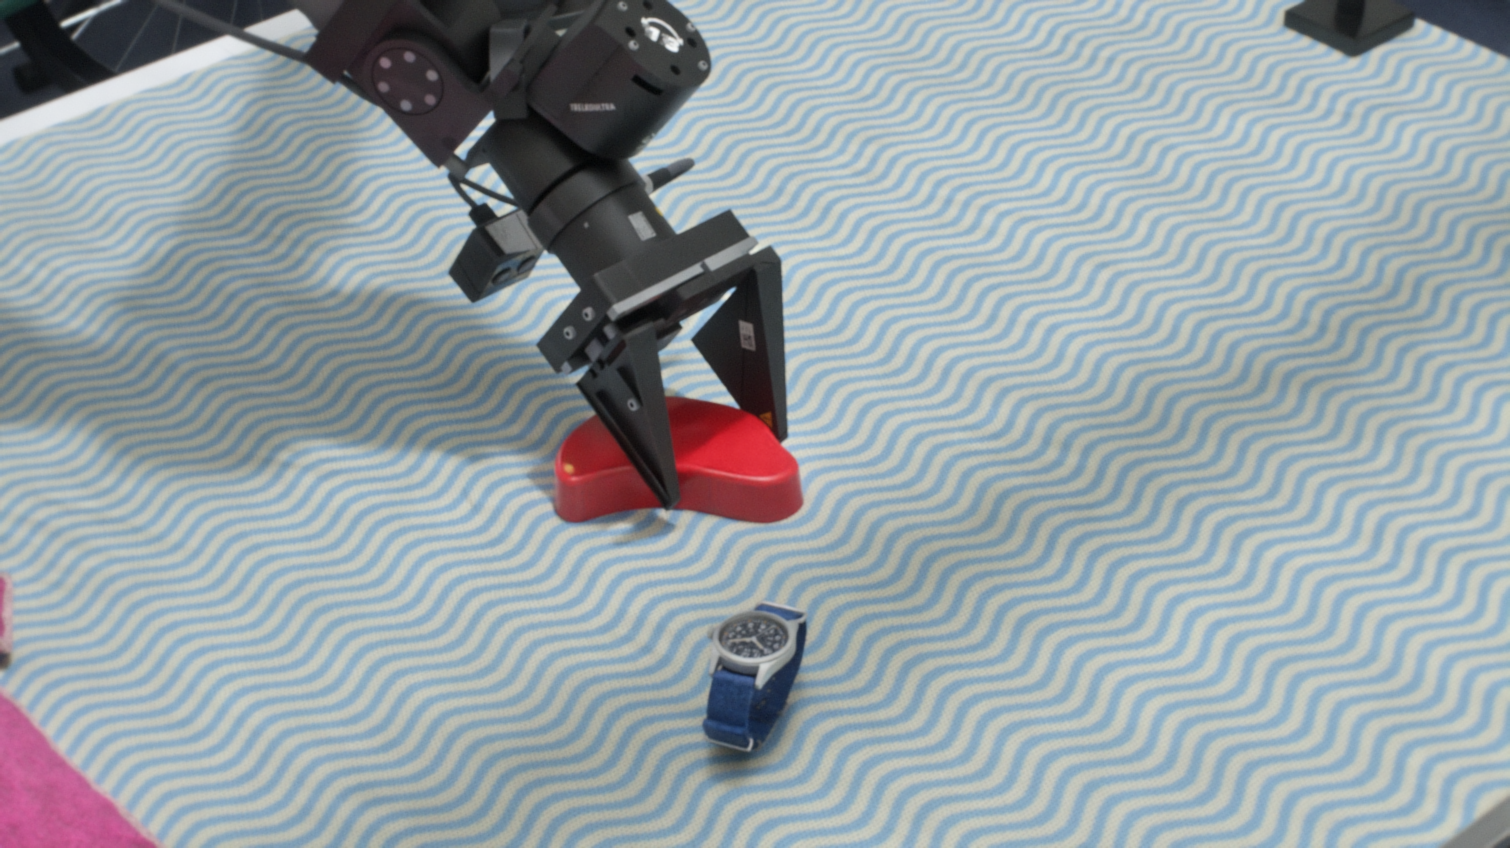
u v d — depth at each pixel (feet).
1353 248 5.438
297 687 4.489
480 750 4.362
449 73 4.662
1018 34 6.149
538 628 4.591
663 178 4.935
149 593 4.686
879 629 4.570
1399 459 4.900
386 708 4.444
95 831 4.180
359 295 5.387
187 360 5.226
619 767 4.324
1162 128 5.815
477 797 4.279
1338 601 4.599
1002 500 4.834
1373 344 5.179
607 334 4.728
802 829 4.208
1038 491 4.851
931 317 5.283
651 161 5.757
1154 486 4.855
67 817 4.176
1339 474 4.870
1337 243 5.453
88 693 4.489
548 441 4.999
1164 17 6.195
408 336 5.272
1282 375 5.108
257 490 4.904
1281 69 6.000
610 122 4.664
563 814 4.245
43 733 4.382
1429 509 4.786
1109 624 4.567
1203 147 5.751
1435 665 4.468
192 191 5.704
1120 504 4.817
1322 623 4.556
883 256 5.454
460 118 4.706
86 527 4.832
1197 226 5.514
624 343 4.728
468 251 4.998
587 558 4.733
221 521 4.836
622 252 4.730
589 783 4.298
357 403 5.104
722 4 6.291
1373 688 4.429
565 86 4.657
